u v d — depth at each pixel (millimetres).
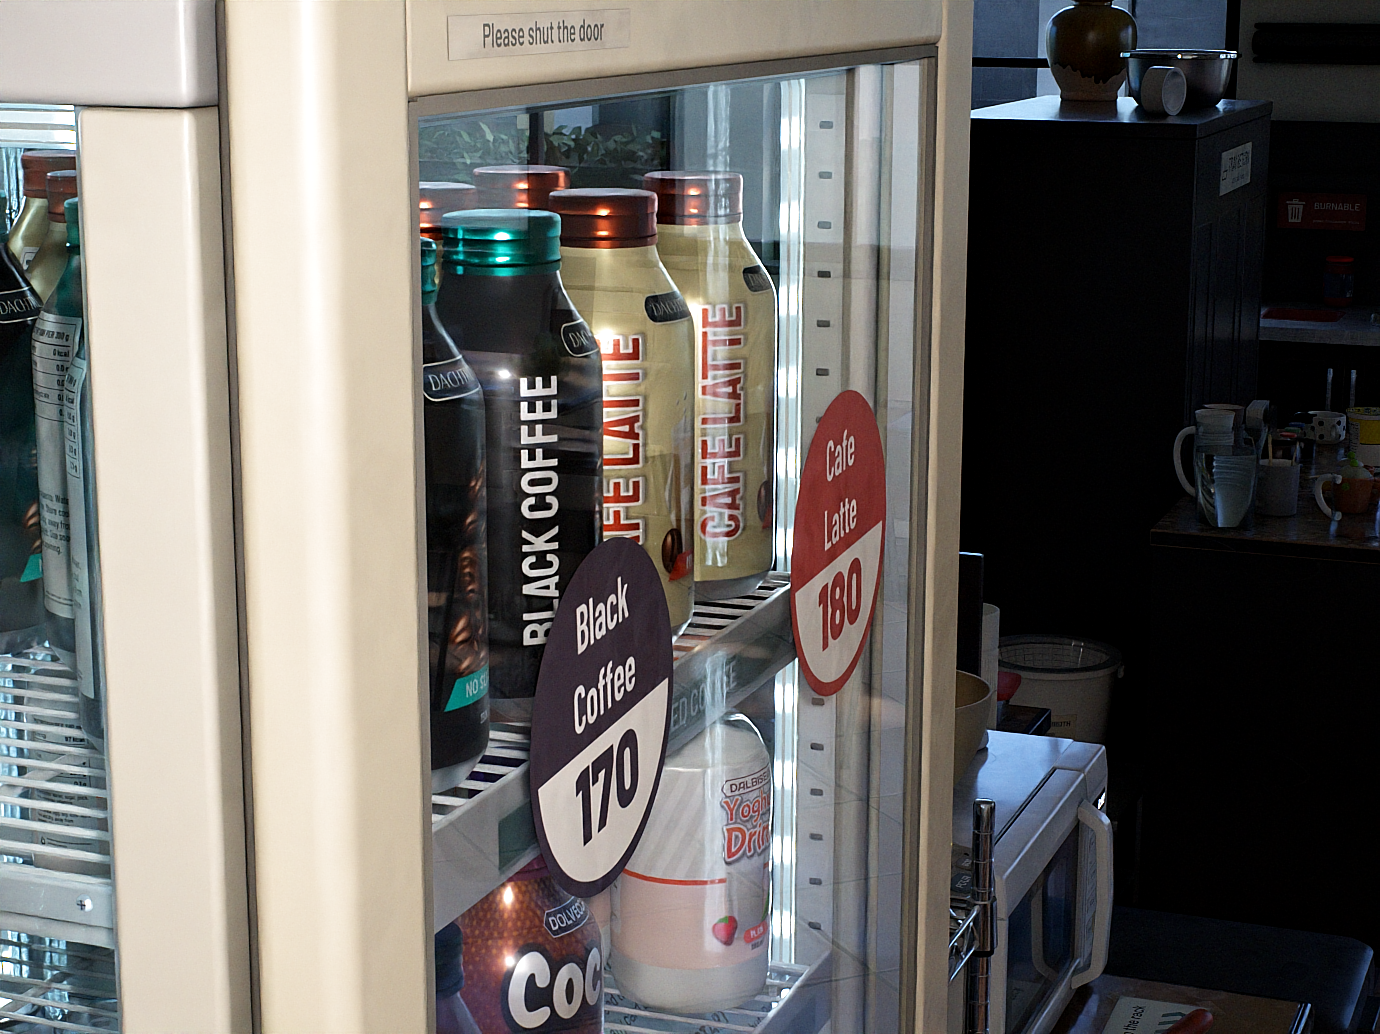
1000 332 4971
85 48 554
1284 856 4552
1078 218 4869
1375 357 6547
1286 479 4595
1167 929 3285
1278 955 3200
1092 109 5203
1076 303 4904
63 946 2240
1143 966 3163
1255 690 4511
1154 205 4812
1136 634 4993
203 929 591
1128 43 5481
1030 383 4969
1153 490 4923
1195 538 4482
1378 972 4714
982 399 5011
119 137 557
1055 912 2708
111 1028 1166
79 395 758
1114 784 4875
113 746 590
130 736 588
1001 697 3331
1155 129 4776
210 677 578
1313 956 3197
